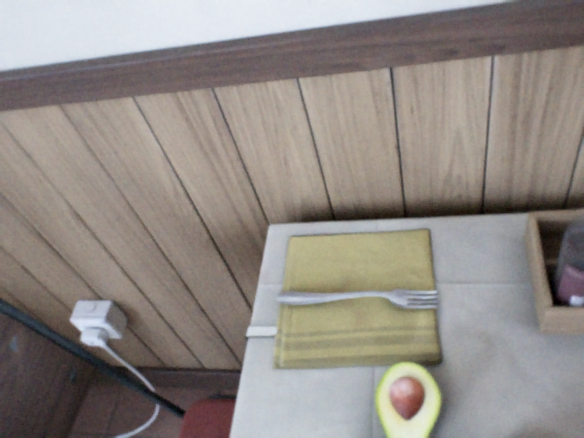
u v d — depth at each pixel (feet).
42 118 2.433
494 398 1.871
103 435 4.814
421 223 2.396
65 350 2.619
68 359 2.631
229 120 2.302
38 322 2.509
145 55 2.036
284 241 2.511
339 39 1.847
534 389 1.859
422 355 2.015
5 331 2.371
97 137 2.484
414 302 2.137
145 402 4.912
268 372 2.125
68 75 2.126
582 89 1.961
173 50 2.012
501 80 1.974
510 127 2.139
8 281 3.757
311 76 1.985
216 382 4.678
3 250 3.430
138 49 2.065
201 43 1.997
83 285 3.663
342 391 2.010
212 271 3.300
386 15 1.826
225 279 3.357
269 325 2.254
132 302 3.774
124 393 5.017
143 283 3.534
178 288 3.527
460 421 1.850
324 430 1.936
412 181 2.456
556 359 1.904
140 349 4.428
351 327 2.155
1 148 2.638
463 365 1.966
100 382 5.067
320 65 1.940
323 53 1.899
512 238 2.244
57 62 2.165
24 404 2.421
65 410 2.600
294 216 2.770
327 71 1.957
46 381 2.526
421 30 1.782
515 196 2.446
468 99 2.061
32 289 3.809
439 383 1.946
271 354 2.170
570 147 2.181
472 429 1.826
